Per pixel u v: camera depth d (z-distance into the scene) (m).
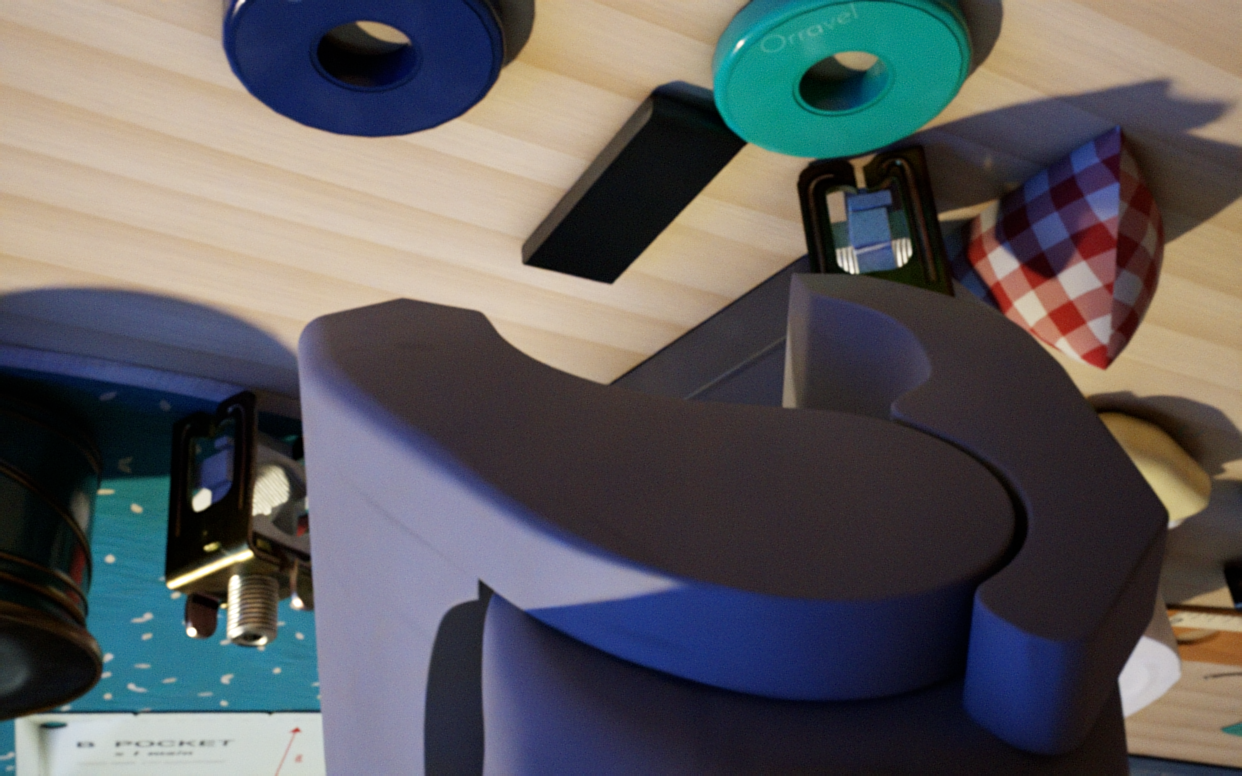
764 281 0.446
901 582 0.140
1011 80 0.376
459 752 0.183
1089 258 0.399
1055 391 0.182
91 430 0.486
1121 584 0.141
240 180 0.383
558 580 0.149
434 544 0.166
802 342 0.236
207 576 0.453
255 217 0.397
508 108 0.367
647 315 0.456
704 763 0.134
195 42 0.339
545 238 0.403
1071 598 0.139
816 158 0.396
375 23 0.339
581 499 0.154
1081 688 0.135
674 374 0.462
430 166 0.384
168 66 0.345
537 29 0.345
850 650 0.139
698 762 0.134
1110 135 0.396
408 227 0.406
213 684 0.703
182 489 0.469
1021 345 0.196
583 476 0.158
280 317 0.439
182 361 0.456
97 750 0.764
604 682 0.145
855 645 0.139
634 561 0.143
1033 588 0.140
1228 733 0.935
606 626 0.146
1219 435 0.567
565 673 0.146
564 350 0.470
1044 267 0.405
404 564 0.173
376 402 0.175
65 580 0.447
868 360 0.214
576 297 0.444
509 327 0.455
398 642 0.179
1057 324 0.407
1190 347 0.505
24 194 0.381
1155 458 0.536
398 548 0.173
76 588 0.453
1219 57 0.376
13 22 0.330
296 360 0.461
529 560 0.151
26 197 0.382
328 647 0.205
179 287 0.422
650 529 0.148
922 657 0.142
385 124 0.354
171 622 0.632
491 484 0.156
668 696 0.143
